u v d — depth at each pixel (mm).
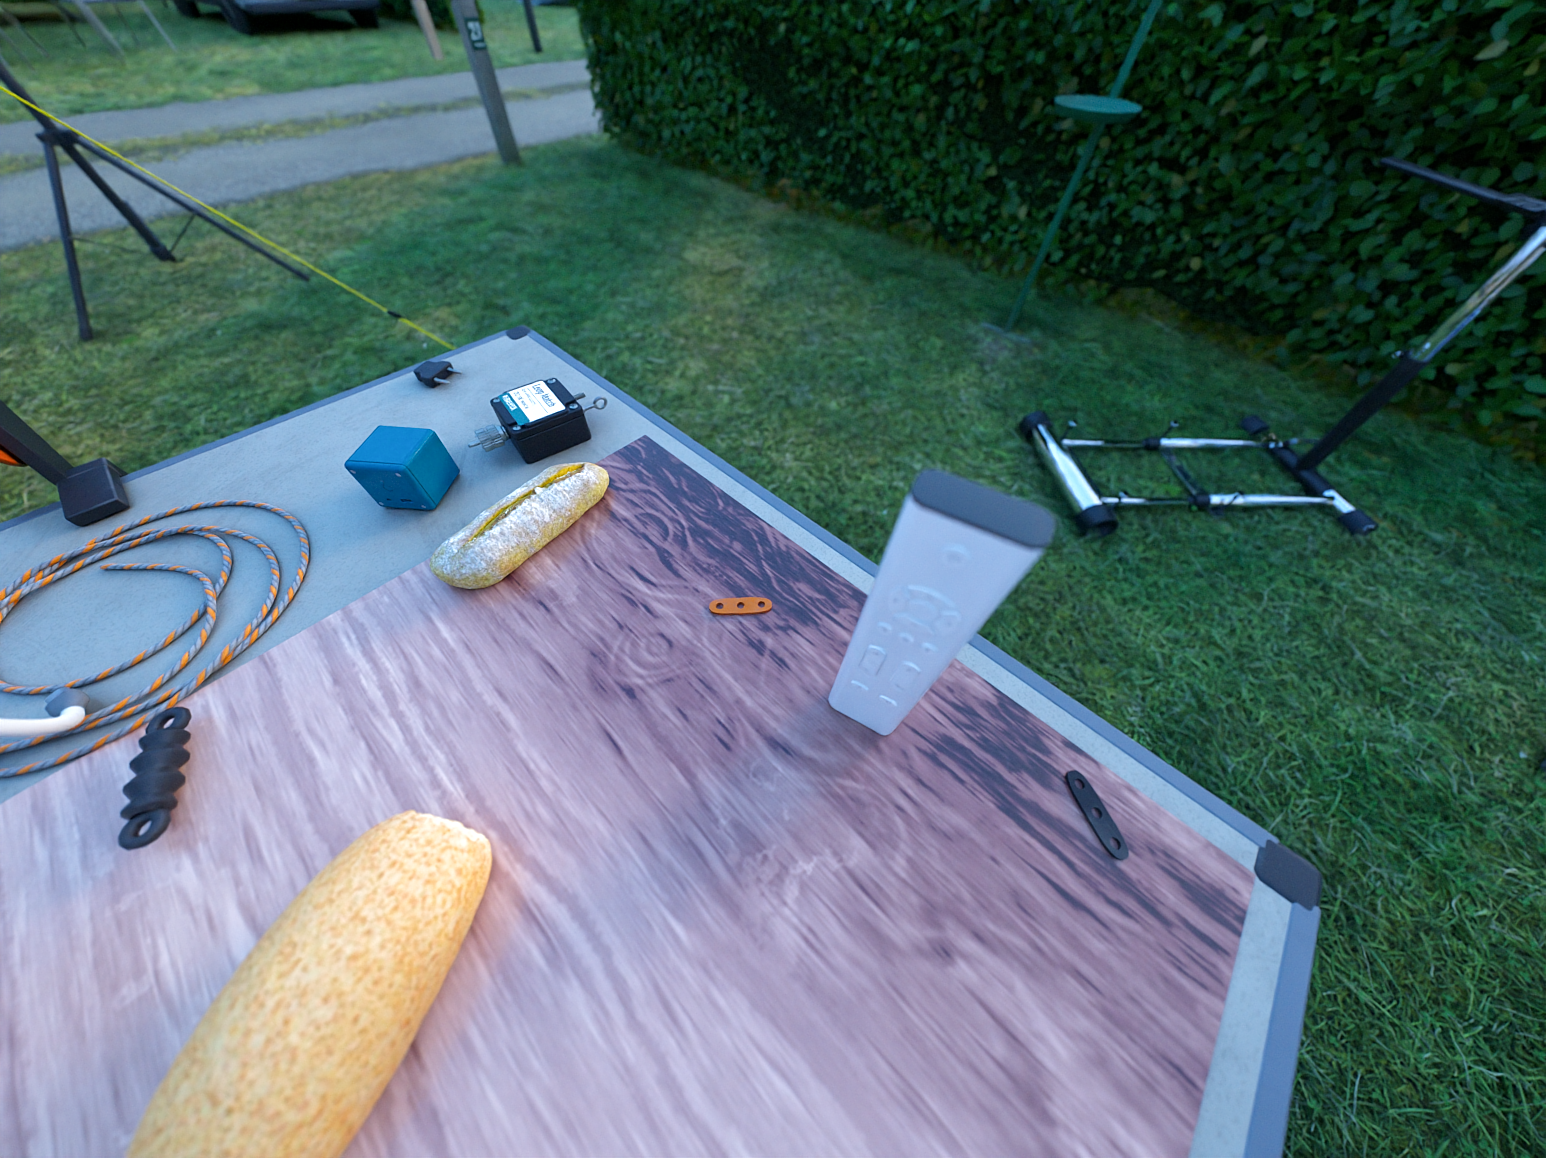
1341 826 876
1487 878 837
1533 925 799
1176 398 1718
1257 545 1285
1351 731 978
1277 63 1372
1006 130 1898
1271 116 1415
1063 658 1082
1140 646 1104
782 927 215
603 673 286
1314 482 1400
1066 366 1834
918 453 1505
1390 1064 696
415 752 257
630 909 218
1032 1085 186
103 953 205
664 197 2894
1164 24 1448
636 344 1845
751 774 254
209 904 216
